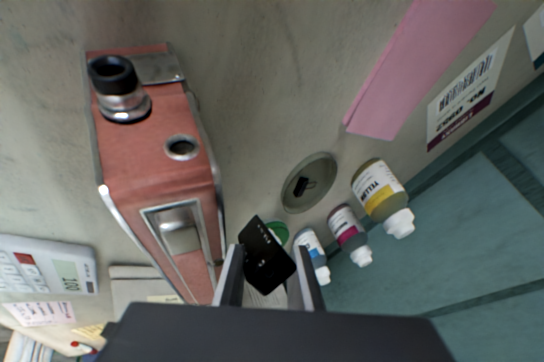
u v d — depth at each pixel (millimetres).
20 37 89
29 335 368
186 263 102
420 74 149
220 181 77
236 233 271
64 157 135
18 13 84
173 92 86
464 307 257
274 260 77
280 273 81
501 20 138
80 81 106
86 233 197
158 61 91
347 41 124
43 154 130
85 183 154
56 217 172
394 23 123
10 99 105
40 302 279
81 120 120
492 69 167
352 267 375
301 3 104
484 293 240
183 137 77
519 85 191
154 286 261
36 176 140
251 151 171
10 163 129
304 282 73
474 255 243
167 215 80
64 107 113
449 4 118
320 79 138
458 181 246
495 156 221
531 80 190
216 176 76
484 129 224
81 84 107
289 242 340
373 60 137
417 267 292
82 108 116
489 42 148
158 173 72
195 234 86
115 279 240
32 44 92
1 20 84
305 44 119
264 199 228
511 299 224
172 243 87
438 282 274
